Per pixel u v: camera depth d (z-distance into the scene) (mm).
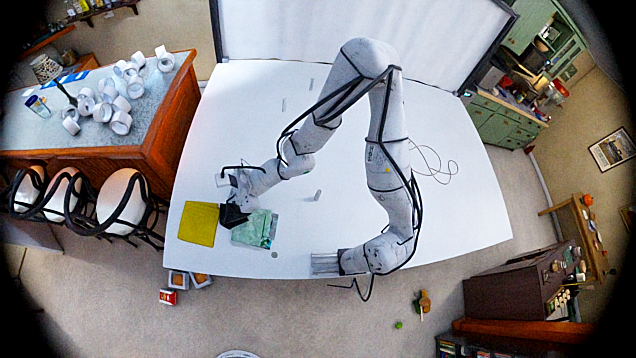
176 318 1115
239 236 726
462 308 1455
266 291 1375
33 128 513
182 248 669
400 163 365
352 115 1103
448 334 1262
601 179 1404
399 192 385
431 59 1231
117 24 1148
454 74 1311
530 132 2190
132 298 1076
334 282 1484
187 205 741
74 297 874
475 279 1429
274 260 720
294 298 1383
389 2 879
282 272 705
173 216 716
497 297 1126
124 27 1208
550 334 524
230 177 536
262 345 1164
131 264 1204
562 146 2120
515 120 1980
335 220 828
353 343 1259
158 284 1202
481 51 1063
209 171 832
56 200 603
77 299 878
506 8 688
